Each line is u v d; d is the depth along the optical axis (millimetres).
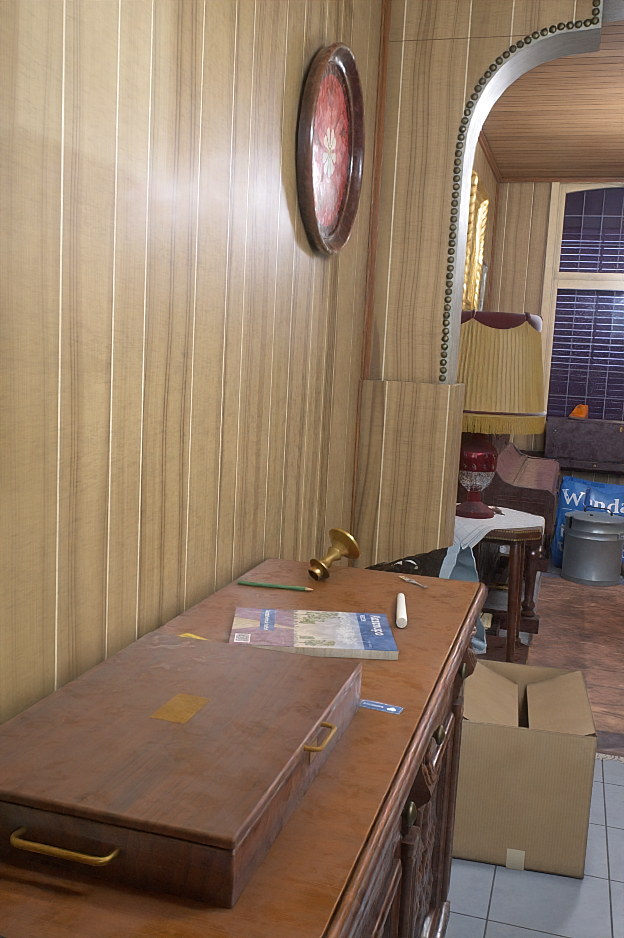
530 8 2744
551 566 6267
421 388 2953
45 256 1194
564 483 6134
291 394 2281
